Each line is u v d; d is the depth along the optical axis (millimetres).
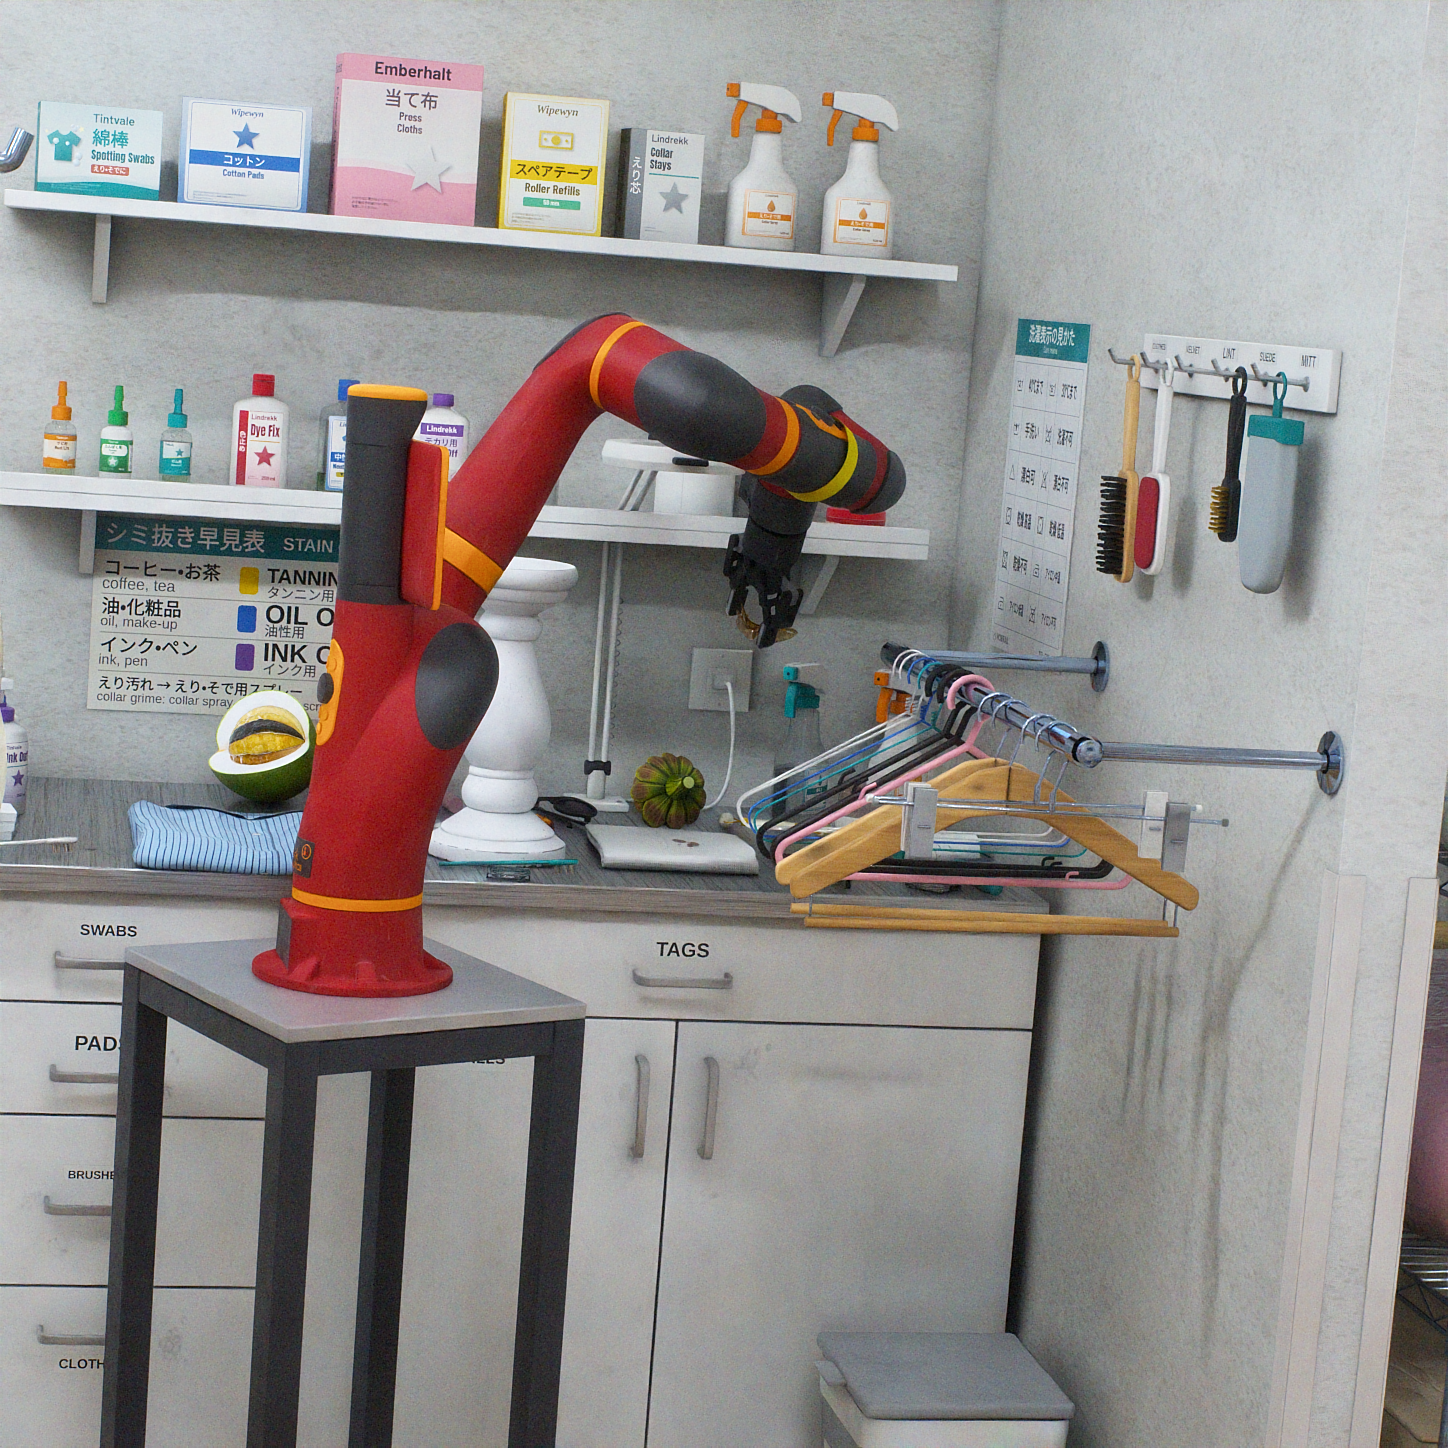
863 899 3737
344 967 3248
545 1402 3323
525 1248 3312
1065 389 3876
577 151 4001
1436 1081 3225
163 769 4159
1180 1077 3385
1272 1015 3141
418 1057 3167
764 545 3900
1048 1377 3628
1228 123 3375
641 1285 3774
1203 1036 3324
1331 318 3075
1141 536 3436
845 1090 3789
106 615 4112
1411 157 2908
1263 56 3284
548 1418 3328
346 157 3957
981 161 4257
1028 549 3994
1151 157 3612
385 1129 3554
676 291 4200
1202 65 3462
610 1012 3717
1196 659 3395
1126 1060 3555
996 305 4190
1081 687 3771
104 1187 3628
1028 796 3203
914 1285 3844
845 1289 3827
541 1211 3285
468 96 3986
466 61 4101
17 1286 3627
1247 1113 3193
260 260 4087
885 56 4210
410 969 3274
